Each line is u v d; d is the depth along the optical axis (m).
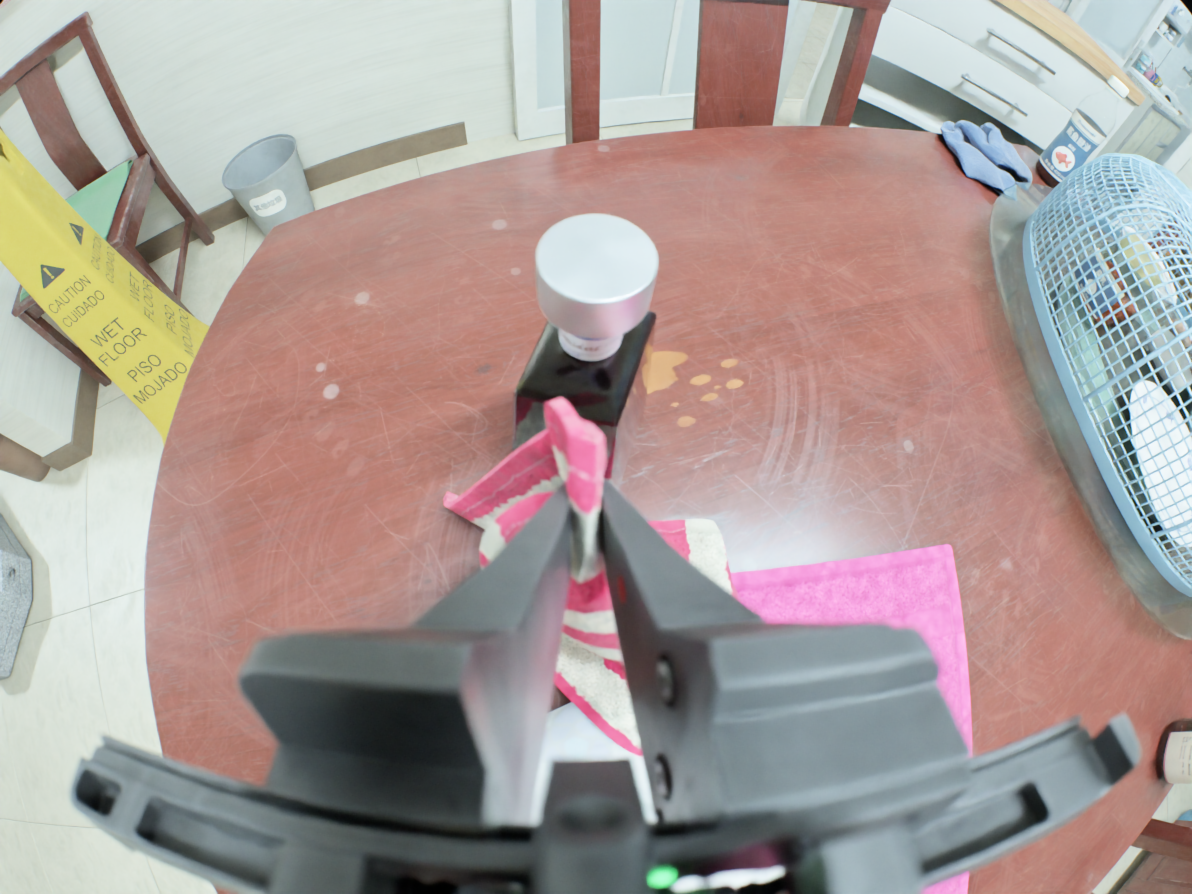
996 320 0.401
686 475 0.330
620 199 0.412
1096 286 0.347
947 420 0.357
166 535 0.295
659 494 0.325
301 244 0.385
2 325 0.717
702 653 0.053
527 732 0.079
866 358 0.371
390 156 1.423
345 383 0.341
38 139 0.688
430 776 0.054
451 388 0.343
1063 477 0.348
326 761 0.054
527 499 0.145
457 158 1.467
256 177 1.225
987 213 0.463
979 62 0.800
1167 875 0.528
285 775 0.051
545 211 0.403
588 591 0.129
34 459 0.964
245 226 1.358
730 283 0.386
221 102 0.982
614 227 0.168
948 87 0.911
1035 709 0.279
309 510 0.309
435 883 0.058
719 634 0.056
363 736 0.052
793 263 0.399
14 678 0.808
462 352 0.353
